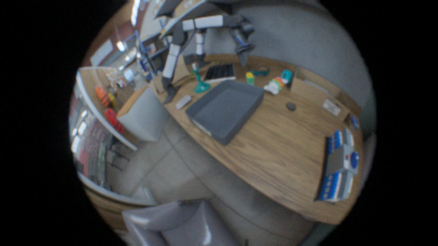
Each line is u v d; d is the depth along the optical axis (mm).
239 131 311
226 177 962
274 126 295
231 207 737
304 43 273
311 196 127
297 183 170
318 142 214
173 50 349
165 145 1383
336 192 60
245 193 812
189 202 361
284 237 310
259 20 336
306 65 366
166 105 510
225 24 276
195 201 417
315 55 271
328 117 251
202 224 362
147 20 786
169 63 402
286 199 154
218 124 341
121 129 1092
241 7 300
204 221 382
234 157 260
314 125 254
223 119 351
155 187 944
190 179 1000
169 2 267
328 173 127
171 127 1612
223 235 317
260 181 204
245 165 240
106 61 1345
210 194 862
